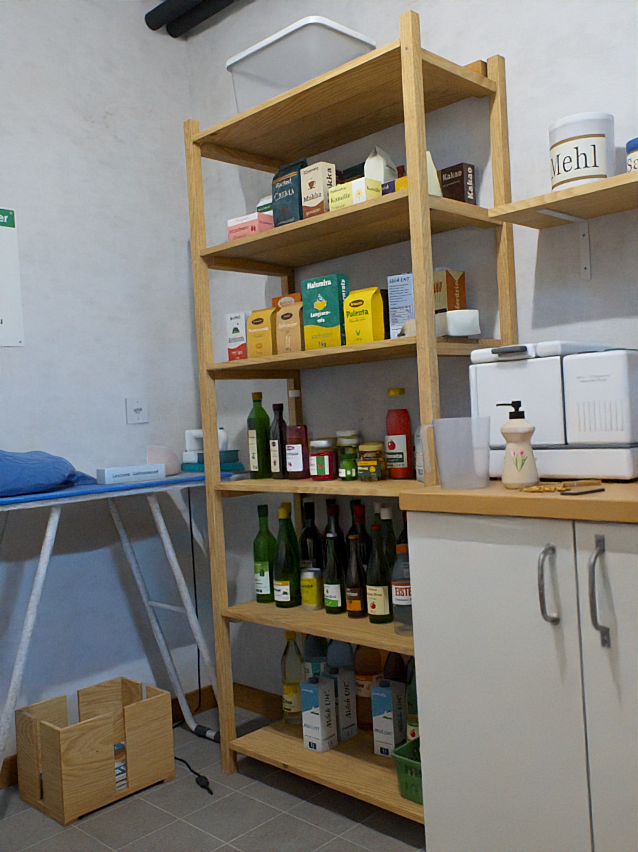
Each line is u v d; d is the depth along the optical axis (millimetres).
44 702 2442
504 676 1552
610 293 1963
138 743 2371
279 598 2415
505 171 2115
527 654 1515
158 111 2951
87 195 2735
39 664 2567
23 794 2370
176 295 2982
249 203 2854
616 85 1929
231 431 2989
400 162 2383
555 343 1678
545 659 1489
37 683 2561
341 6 2510
